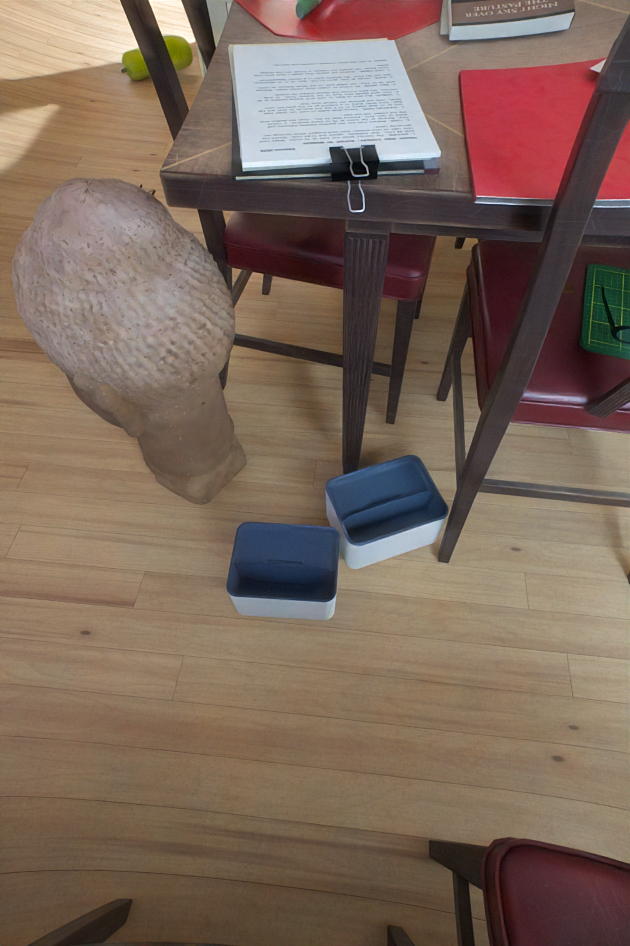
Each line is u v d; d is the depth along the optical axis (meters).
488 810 0.908
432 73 0.738
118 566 1.144
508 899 0.491
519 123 0.648
